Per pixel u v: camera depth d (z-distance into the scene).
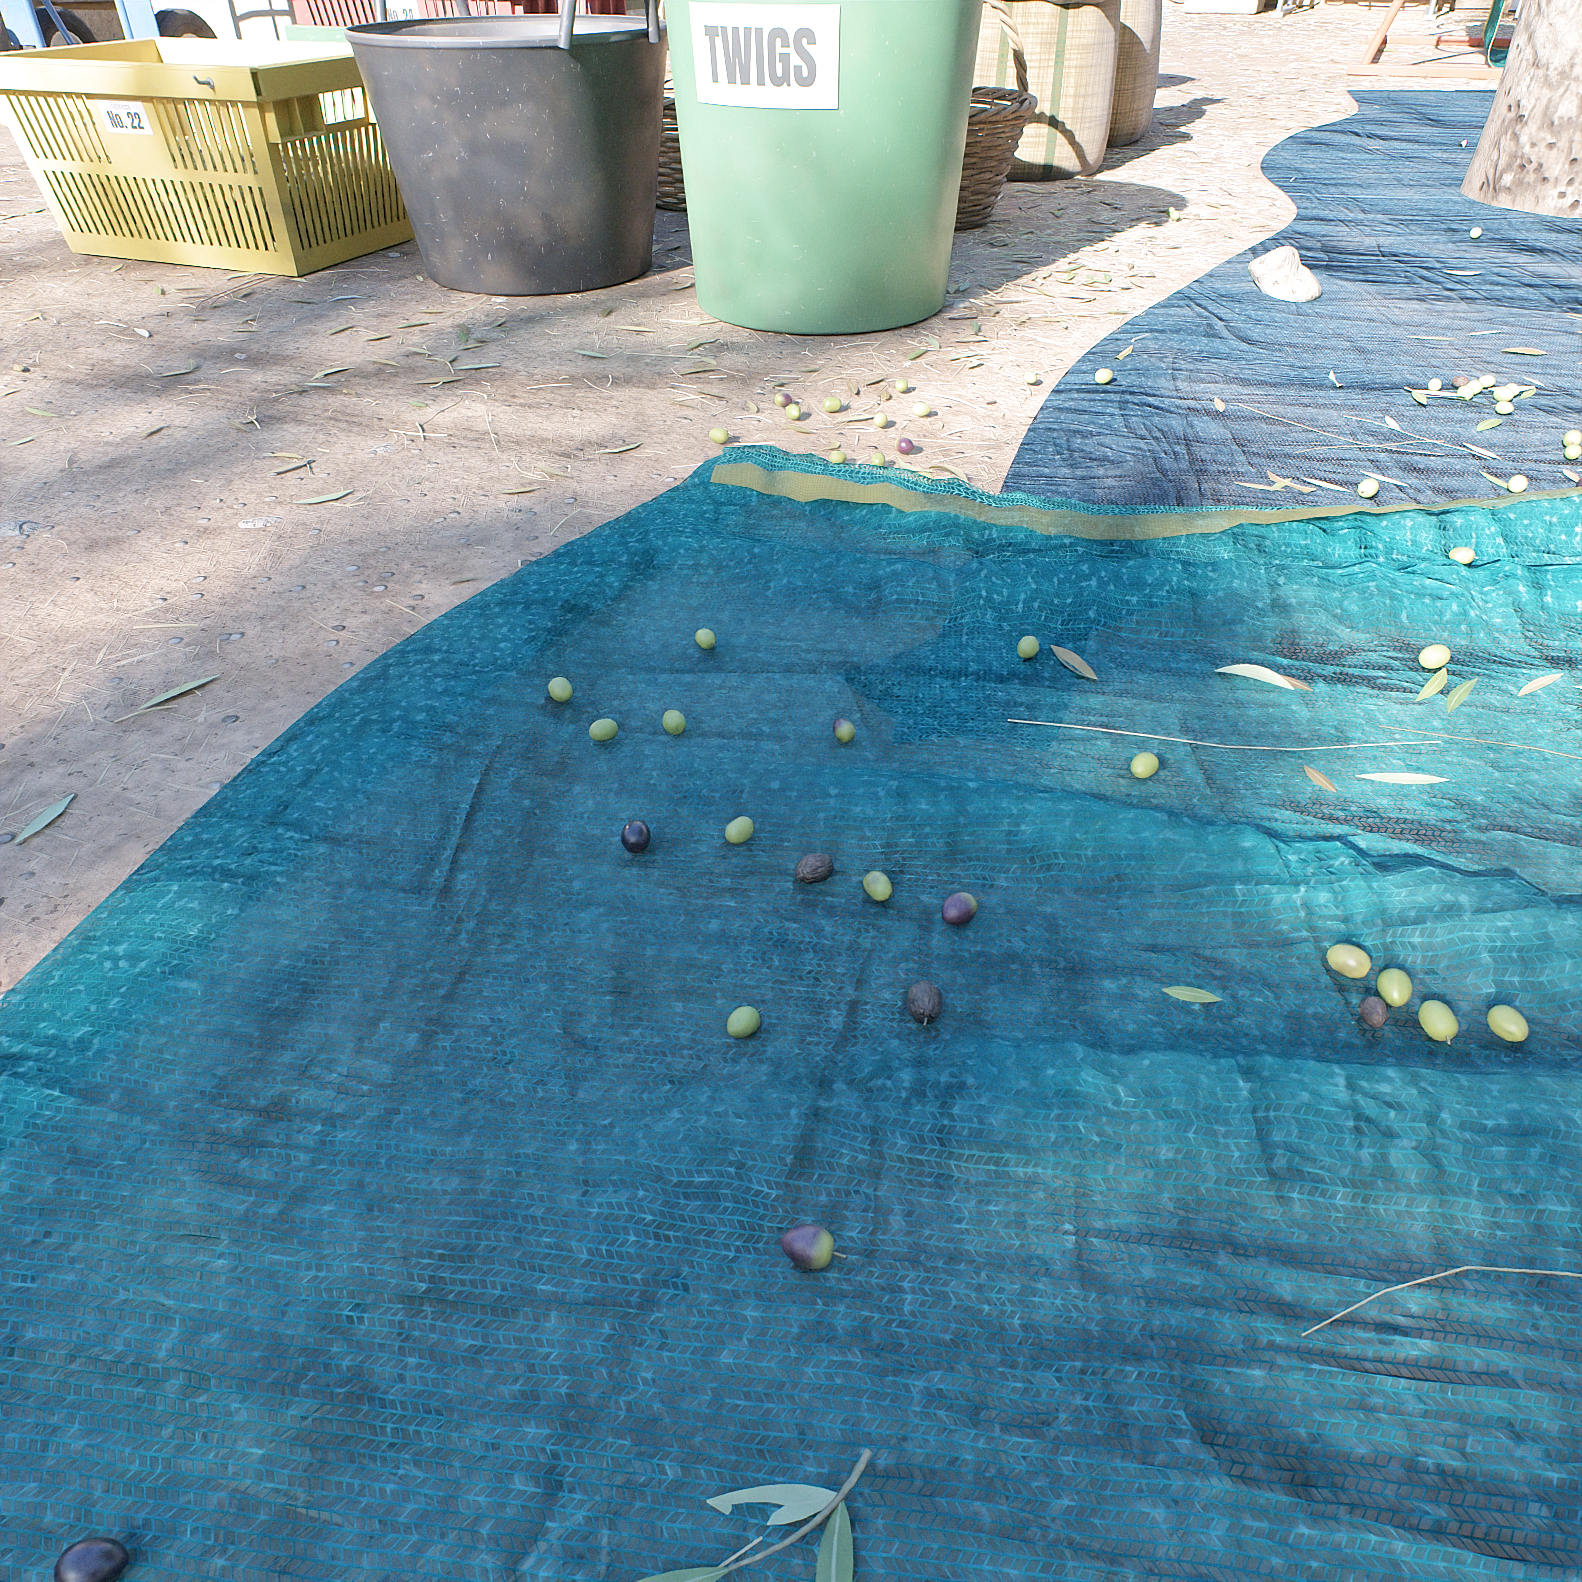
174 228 1.835
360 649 0.878
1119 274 1.785
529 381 1.388
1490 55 4.322
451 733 0.773
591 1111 0.525
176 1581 0.379
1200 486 1.109
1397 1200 0.484
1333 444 1.196
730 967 0.600
